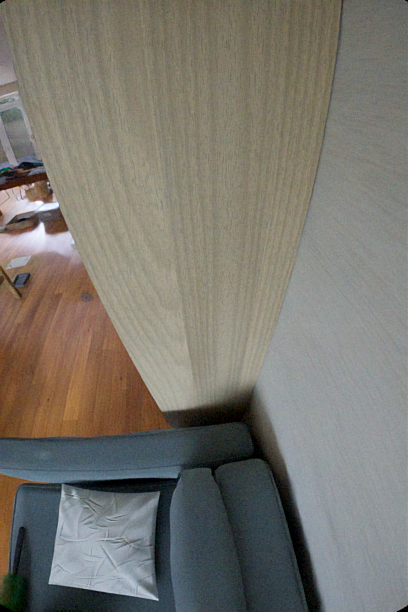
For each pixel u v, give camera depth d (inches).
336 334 10.62
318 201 10.42
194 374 22.66
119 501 23.37
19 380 54.88
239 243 12.40
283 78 6.90
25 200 164.06
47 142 7.43
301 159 9.40
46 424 47.06
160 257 12.36
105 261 12.00
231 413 34.15
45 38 4.78
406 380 6.58
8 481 37.07
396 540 5.93
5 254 102.75
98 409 50.28
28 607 13.69
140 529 21.04
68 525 20.41
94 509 22.03
